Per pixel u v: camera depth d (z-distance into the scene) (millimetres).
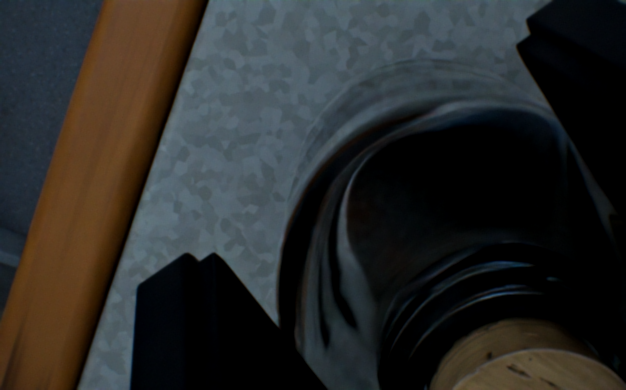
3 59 1053
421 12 166
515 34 166
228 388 72
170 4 167
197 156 171
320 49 168
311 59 168
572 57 81
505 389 71
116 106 170
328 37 167
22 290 177
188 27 169
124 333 177
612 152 82
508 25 166
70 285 176
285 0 166
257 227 173
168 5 167
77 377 182
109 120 171
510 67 167
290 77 169
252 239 174
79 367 181
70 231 174
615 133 76
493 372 71
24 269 177
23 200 1080
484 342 75
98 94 170
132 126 171
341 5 166
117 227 175
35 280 176
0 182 1077
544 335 74
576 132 91
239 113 170
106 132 171
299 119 170
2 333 179
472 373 71
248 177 172
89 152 172
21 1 1042
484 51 167
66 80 1056
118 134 171
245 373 78
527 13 166
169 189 173
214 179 172
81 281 176
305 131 170
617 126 74
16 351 179
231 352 78
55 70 1054
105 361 179
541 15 89
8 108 1063
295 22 167
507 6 165
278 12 167
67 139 172
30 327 178
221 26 167
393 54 167
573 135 94
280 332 99
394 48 167
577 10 85
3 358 179
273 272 175
